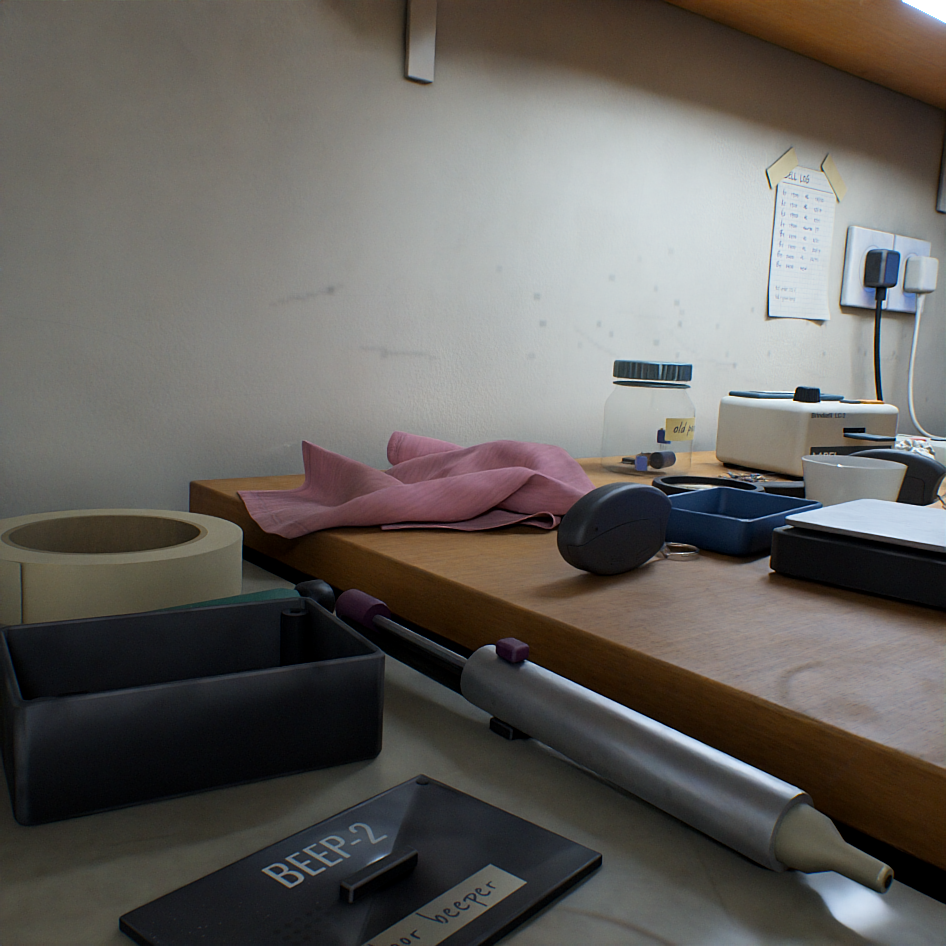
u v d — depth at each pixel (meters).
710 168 0.866
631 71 0.787
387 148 0.655
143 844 0.212
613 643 0.307
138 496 0.583
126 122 0.547
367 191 0.650
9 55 0.505
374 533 0.454
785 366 0.984
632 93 0.791
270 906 0.186
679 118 0.831
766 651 0.305
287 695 0.242
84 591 0.353
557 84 0.740
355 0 0.624
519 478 0.476
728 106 0.868
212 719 0.233
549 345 0.775
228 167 0.588
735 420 0.757
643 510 0.401
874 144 1.025
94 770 0.220
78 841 0.212
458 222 0.701
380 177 0.655
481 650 0.286
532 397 0.772
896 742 0.238
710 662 0.292
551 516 0.476
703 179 0.862
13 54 0.506
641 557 0.404
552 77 0.736
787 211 0.945
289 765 0.246
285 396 0.635
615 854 0.217
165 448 0.589
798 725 0.254
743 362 0.939
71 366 0.548
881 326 1.089
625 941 0.186
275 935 0.178
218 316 0.598
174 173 0.568
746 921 0.194
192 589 0.376
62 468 0.553
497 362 0.744
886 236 1.050
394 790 0.236
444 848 0.211
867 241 1.028
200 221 0.582
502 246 0.730
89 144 0.536
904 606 0.369
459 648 0.314
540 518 0.497
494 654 0.283
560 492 0.484
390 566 0.407
